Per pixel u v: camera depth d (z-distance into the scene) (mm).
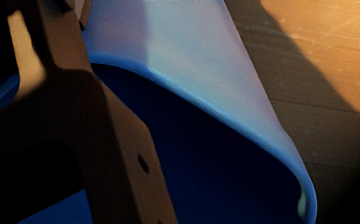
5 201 110
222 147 201
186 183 206
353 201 296
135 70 141
